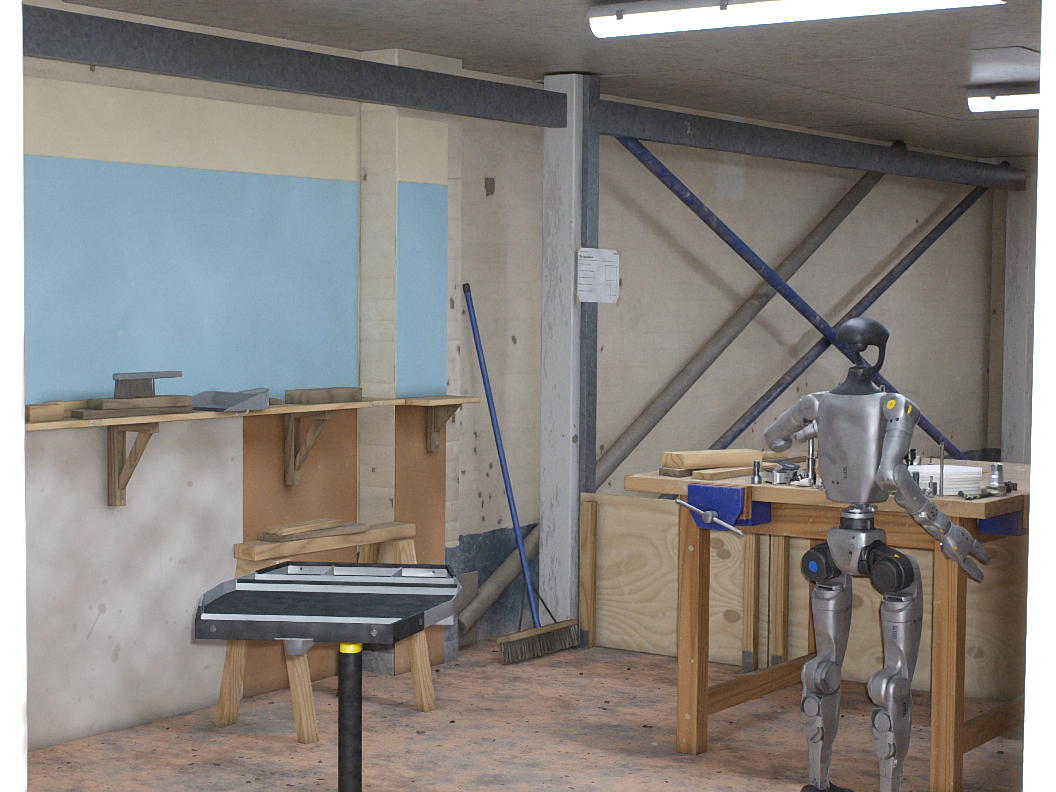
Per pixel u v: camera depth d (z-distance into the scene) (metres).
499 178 7.408
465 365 7.275
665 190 8.450
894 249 10.506
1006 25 5.896
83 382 5.679
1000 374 11.693
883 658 6.601
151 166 5.870
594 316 7.345
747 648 6.860
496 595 7.290
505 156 7.435
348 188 6.644
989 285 11.693
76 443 5.668
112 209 5.745
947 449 10.601
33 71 5.493
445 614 3.786
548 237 7.320
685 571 5.579
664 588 7.108
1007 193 11.364
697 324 8.734
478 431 7.361
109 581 5.799
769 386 9.346
